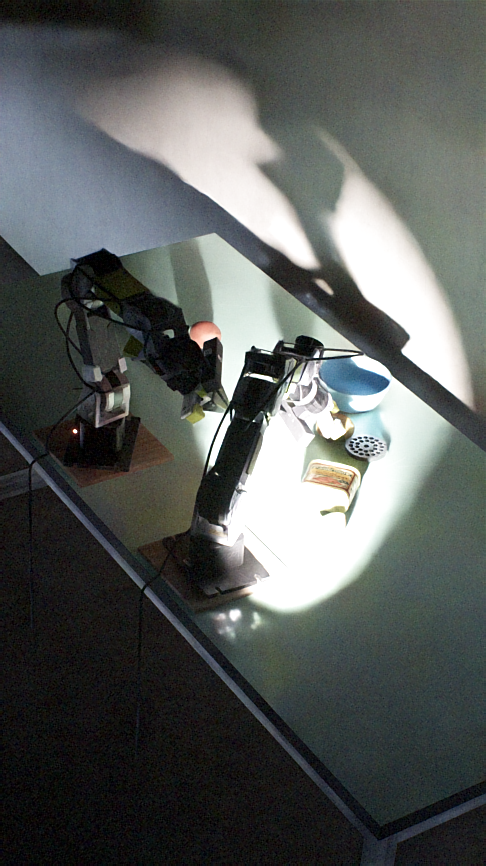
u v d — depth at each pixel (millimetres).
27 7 5254
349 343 3995
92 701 4081
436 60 3638
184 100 4582
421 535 3433
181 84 4574
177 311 3316
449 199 3722
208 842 3746
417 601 3269
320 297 4257
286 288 4382
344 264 4131
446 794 2870
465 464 3635
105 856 3697
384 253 3979
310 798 3868
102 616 4328
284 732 3002
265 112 4259
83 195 5242
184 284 4170
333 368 3818
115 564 4494
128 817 3792
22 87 5425
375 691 3064
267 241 4403
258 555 3337
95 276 3374
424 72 3684
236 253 4306
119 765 3918
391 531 3438
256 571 3284
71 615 4324
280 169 4266
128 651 4229
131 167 4932
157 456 3580
